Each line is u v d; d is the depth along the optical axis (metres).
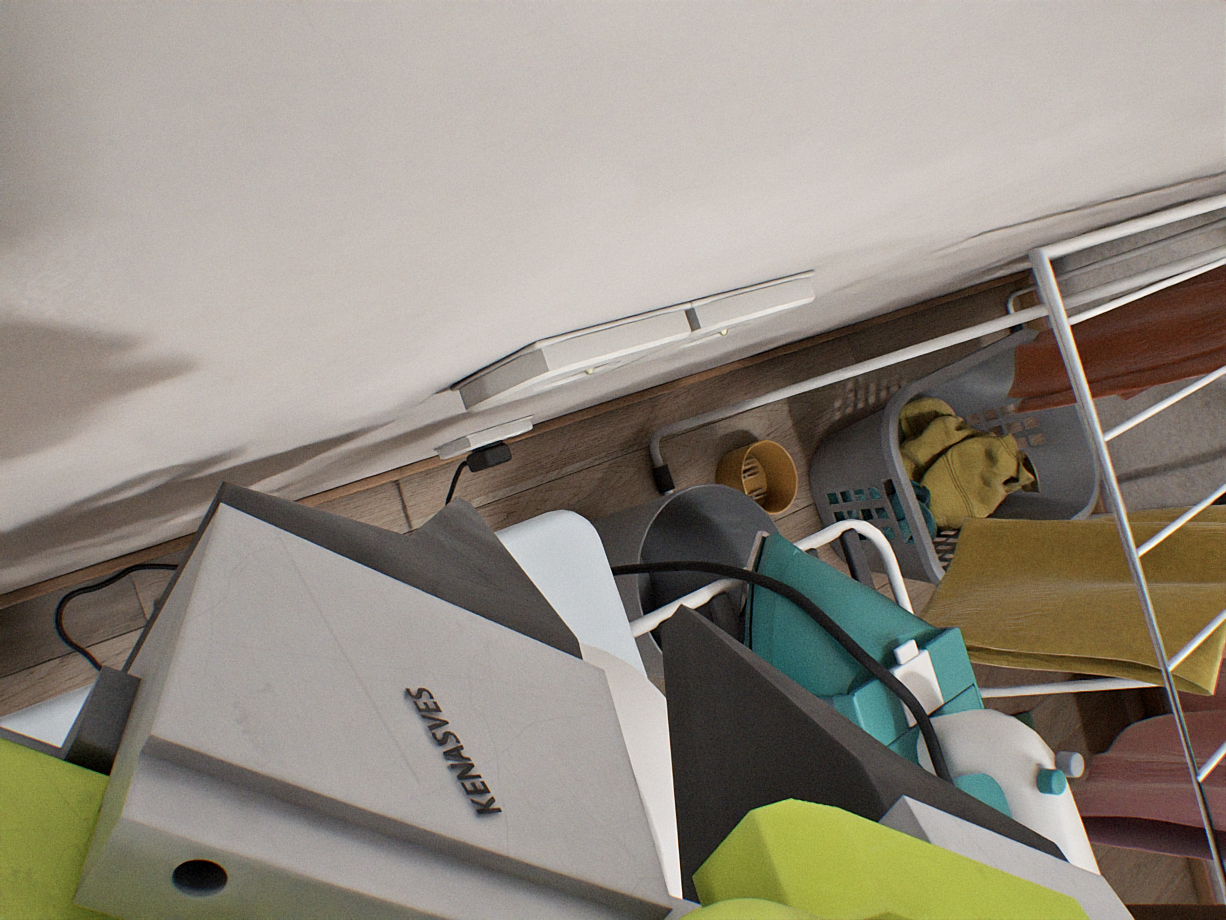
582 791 0.076
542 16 0.106
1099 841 0.740
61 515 0.453
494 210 0.180
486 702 0.079
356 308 0.225
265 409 0.338
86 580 1.118
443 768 0.069
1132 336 1.138
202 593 0.070
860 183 0.285
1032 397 1.226
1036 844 0.127
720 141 0.185
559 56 0.118
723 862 0.071
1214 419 1.970
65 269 0.132
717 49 0.134
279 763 0.061
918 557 1.594
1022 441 2.145
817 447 1.795
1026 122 0.272
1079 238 0.631
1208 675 0.662
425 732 0.071
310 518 0.092
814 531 1.770
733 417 1.711
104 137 0.098
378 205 0.154
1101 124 0.322
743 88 0.156
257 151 0.116
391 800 0.064
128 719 0.070
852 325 1.851
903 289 1.093
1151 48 0.224
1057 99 0.251
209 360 0.226
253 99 0.102
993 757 0.444
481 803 0.068
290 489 0.941
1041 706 2.039
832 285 0.662
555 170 0.168
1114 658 0.708
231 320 0.195
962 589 0.917
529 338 0.393
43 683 1.102
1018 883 0.077
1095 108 0.285
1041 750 0.439
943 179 0.332
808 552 0.569
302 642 0.072
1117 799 0.743
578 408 1.418
